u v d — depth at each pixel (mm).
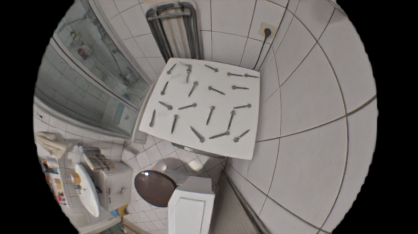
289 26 236
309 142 161
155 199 700
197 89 563
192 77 589
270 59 468
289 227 83
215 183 1138
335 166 65
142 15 384
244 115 508
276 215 152
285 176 206
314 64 154
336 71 82
